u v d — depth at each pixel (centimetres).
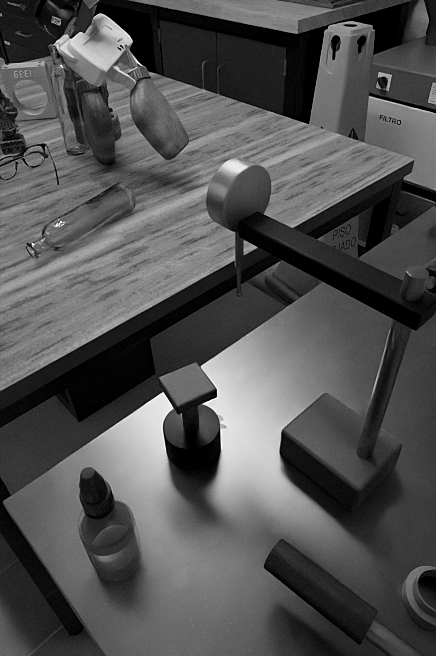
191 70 207.4
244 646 37.9
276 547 37.5
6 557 125.8
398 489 47.0
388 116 172.4
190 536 44.3
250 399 55.5
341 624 34.4
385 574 41.5
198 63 202.5
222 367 59.2
